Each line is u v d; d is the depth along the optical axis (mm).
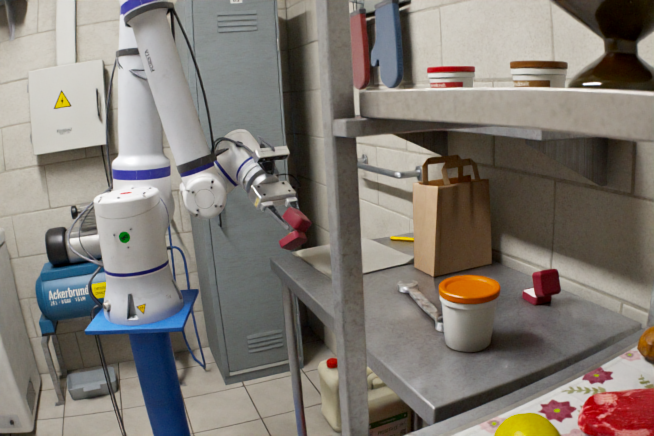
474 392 770
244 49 2153
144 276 1143
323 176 2473
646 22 380
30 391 2062
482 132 943
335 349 2675
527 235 1247
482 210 1303
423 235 1290
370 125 466
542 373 818
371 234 2078
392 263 1380
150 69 1128
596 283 1051
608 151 972
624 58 405
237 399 2317
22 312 2394
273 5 2157
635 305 953
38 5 2121
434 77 1116
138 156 1275
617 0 366
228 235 2295
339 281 517
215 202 1194
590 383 675
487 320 878
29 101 2110
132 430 2054
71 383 2377
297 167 2812
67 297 2175
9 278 2131
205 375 2537
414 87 1624
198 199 1185
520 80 874
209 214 1198
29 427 1881
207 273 2331
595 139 948
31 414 1955
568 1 407
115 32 2323
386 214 1935
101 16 2274
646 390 602
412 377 830
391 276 1296
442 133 1485
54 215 2384
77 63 2168
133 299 1136
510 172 1273
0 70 2113
